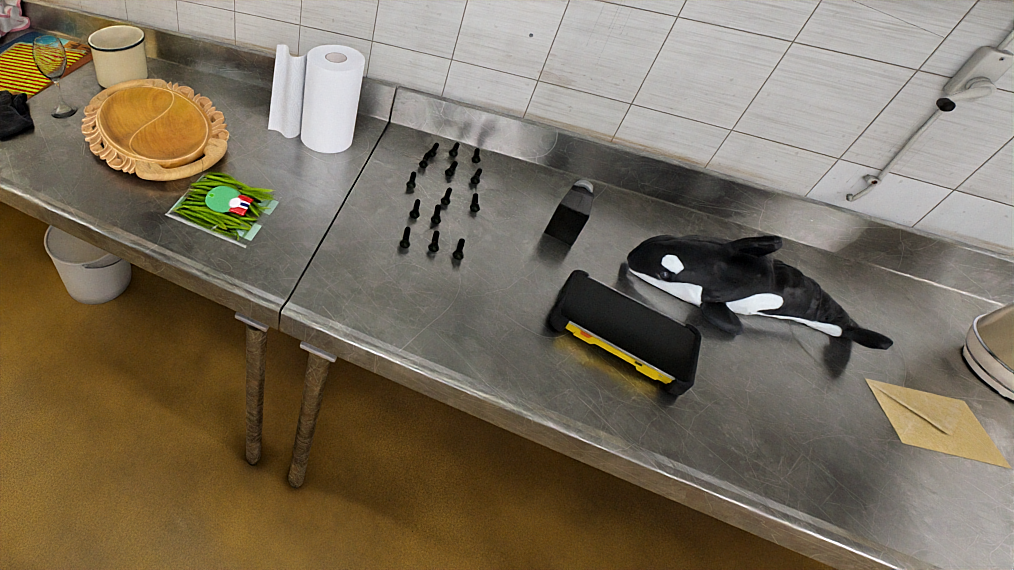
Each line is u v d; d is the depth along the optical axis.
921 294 0.882
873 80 0.814
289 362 1.788
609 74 1.038
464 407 0.785
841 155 0.902
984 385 0.736
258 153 1.224
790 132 0.925
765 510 0.613
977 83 0.713
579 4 0.991
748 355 0.796
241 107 1.379
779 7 0.829
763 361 0.787
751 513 0.621
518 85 1.149
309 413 1.120
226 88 1.457
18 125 1.288
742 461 0.668
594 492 1.435
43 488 1.462
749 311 0.832
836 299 0.879
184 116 1.306
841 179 0.923
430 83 1.253
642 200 1.095
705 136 1.009
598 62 1.035
